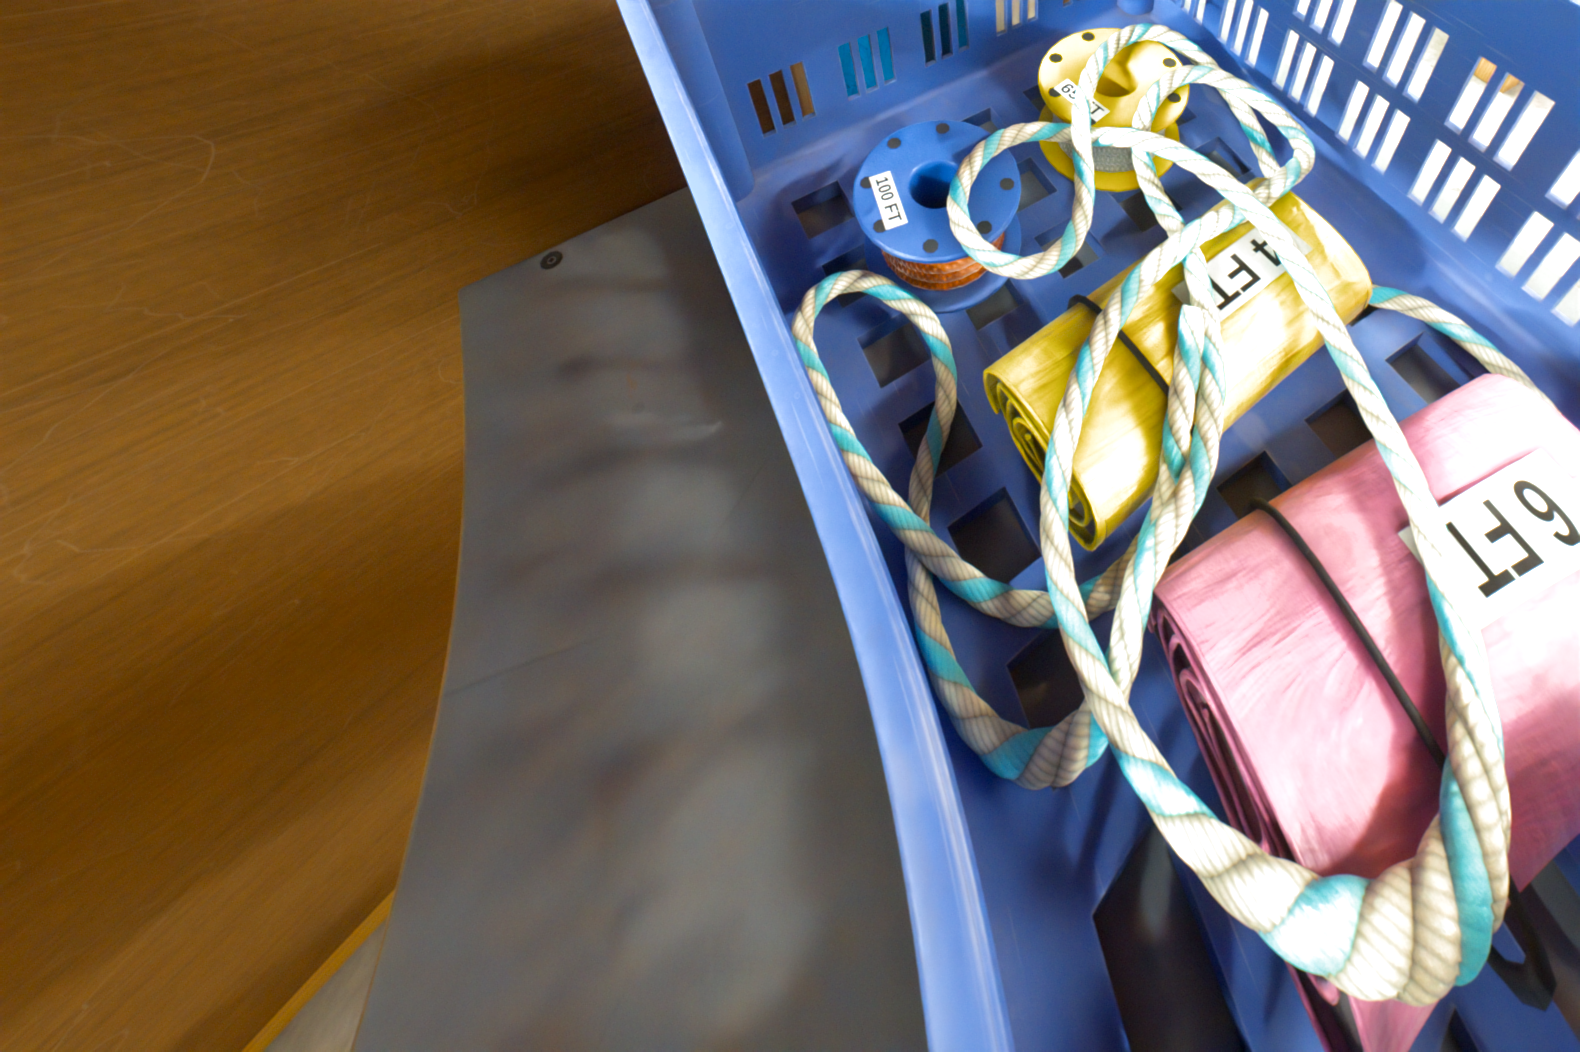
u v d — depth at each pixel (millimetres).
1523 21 312
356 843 768
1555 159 323
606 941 275
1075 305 334
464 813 293
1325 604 255
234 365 466
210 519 517
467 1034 273
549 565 326
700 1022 266
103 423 455
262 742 644
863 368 361
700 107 374
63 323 419
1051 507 270
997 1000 142
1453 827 226
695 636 308
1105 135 386
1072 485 284
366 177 436
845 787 282
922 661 289
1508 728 246
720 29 376
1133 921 269
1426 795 238
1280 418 342
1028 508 320
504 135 462
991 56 492
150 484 487
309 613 600
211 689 593
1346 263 339
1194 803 233
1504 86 1455
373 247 462
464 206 475
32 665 520
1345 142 419
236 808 666
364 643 645
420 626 669
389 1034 277
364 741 706
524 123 464
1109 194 425
